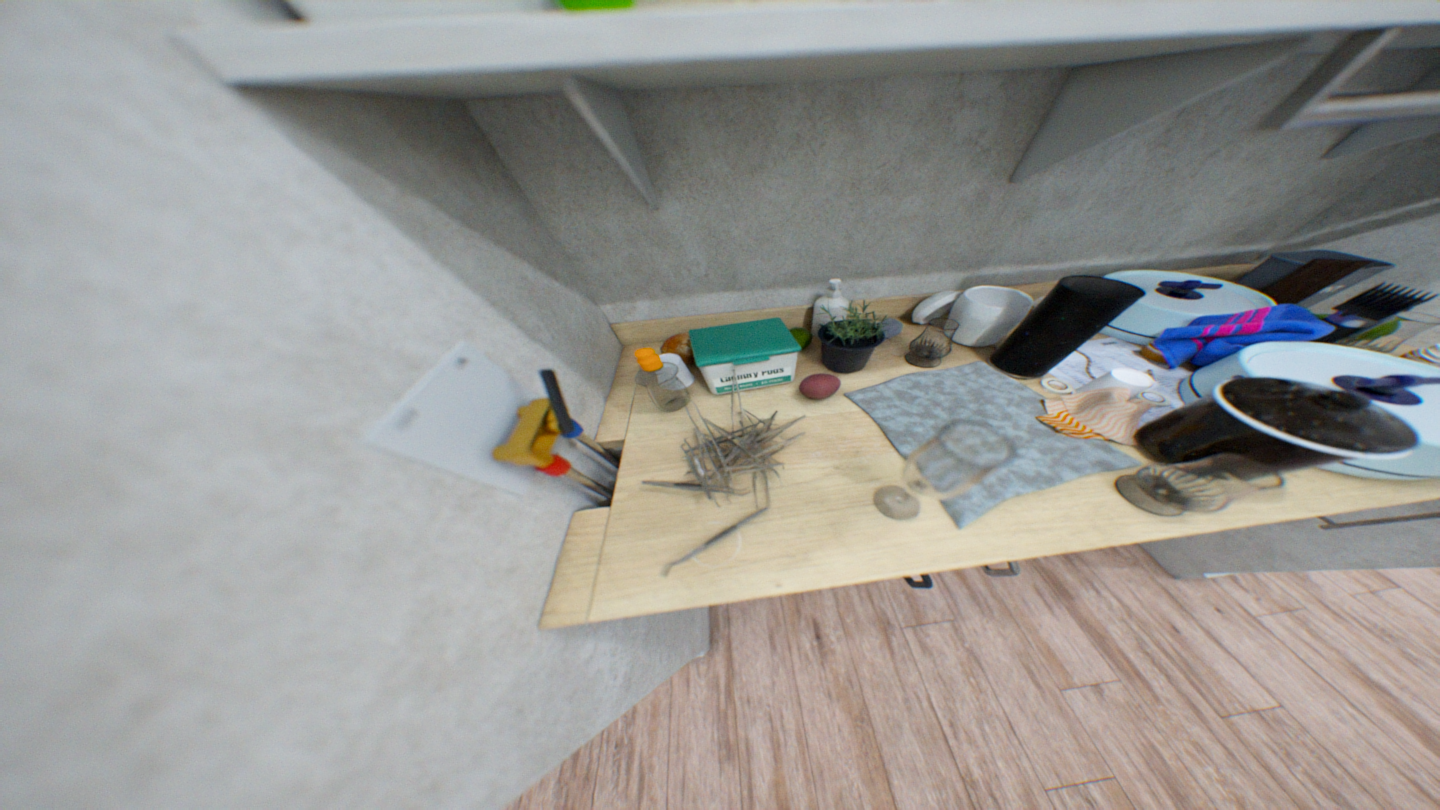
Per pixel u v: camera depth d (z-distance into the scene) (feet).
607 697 1.359
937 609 3.236
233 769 0.462
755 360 1.596
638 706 2.800
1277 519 1.207
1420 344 1.919
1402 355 1.805
